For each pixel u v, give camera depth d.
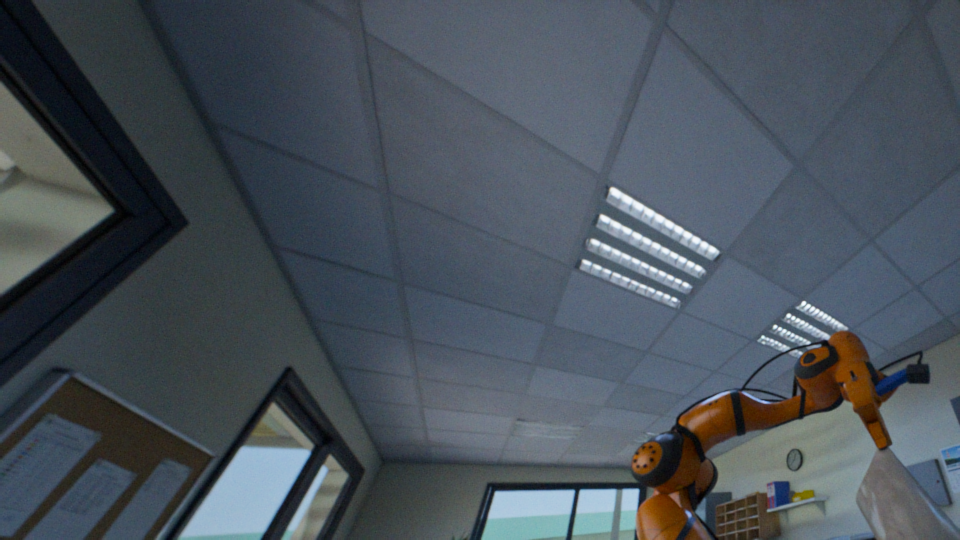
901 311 2.411
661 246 1.591
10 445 0.772
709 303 2.015
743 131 1.201
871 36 1.019
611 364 2.463
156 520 1.184
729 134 1.203
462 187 1.227
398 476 3.512
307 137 1.032
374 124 1.027
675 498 0.629
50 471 0.856
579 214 1.388
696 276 1.805
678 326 2.173
